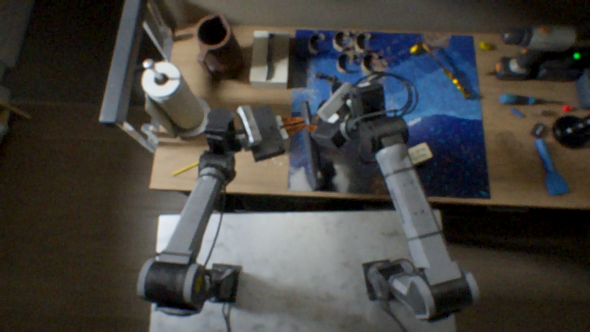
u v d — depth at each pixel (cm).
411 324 86.3
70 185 185.9
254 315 87.1
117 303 169.4
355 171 99.4
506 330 165.0
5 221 180.8
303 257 91.0
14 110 184.5
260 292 88.6
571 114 104.1
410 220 51.3
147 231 179.0
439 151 100.9
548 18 103.9
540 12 101.6
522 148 101.2
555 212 164.5
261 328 86.3
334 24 111.3
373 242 91.9
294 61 109.4
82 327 166.5
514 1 97.8
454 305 47.7
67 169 188.4
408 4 100.9
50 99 200.1
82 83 202.9
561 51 99.6
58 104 198.9
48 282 172.3
